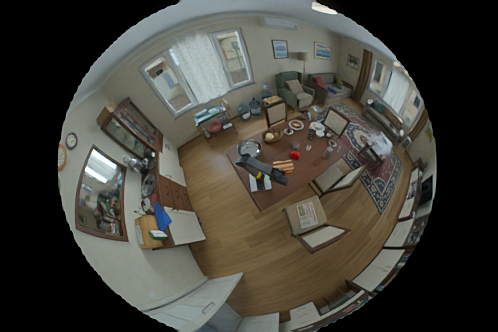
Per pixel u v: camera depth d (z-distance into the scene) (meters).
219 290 0.710
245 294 0.953
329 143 1.148
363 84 1.699
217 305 0.368
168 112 1.831
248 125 2.608
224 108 1.984
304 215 1.108
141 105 1.345
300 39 1.217
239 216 1.696
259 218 1.627
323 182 1.236
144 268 0.485
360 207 1.278
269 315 0.512
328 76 2.298
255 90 2.357
